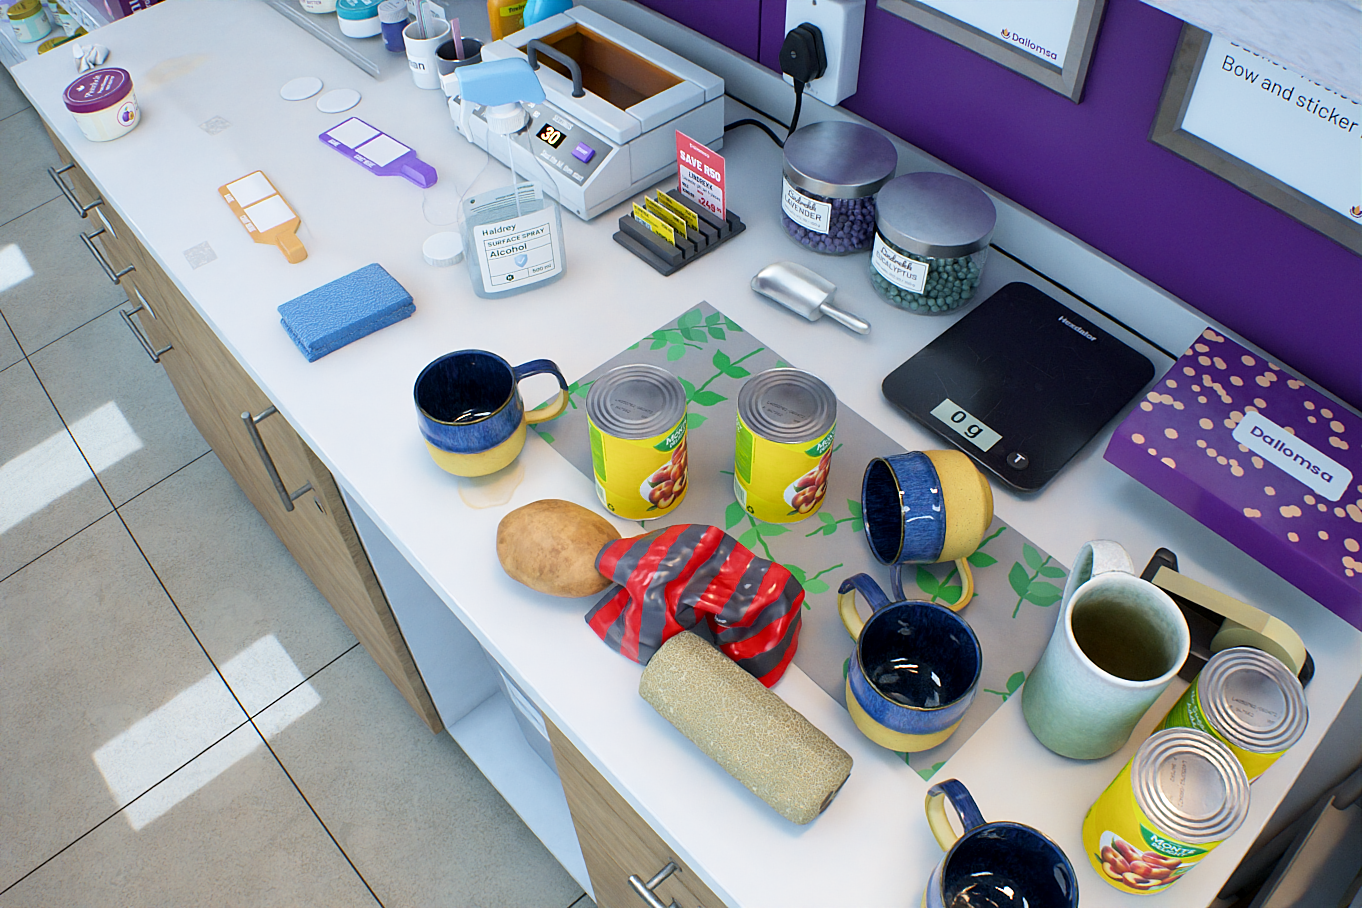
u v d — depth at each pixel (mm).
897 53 1033
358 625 1544
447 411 887
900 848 669
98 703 1704
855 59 1069
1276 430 781
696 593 724
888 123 1098
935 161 1066
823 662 759
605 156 1052
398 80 1289
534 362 844
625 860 925
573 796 938
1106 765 701
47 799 1586
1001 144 998
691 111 1094
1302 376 866
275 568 1889
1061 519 839
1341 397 850
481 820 1585
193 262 1064
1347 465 757
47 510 1976
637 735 724
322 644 1787
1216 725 611
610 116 1052
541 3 1231
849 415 912
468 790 1617
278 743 1664
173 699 1713
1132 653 701
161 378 2210
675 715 691
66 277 2446
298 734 1676
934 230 937
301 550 1604
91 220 1578
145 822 1568
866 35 1051
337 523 1146
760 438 767
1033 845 601
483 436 816
